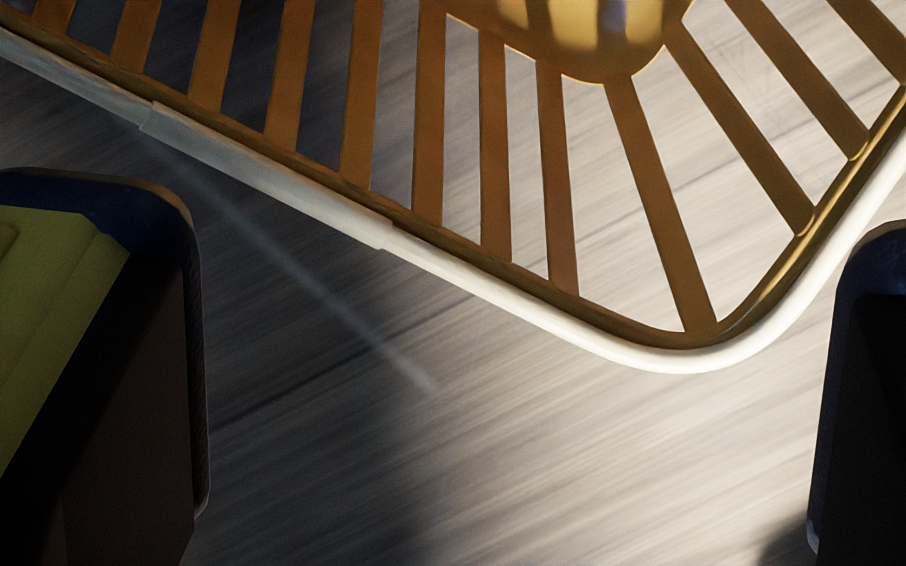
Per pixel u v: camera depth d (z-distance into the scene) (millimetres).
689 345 300
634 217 380
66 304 114
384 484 399
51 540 101
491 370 390
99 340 113
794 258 296
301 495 398
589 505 403
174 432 122
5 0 358
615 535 406
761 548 409
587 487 401
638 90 371
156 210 121
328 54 365
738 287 387
